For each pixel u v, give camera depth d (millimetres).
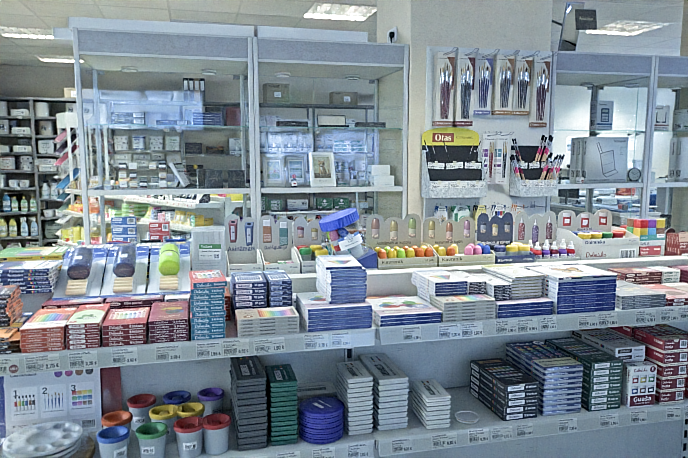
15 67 8847
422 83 3515
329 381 1823
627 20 5872
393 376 1644
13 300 1480
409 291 1864
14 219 9095
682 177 4114
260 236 1942
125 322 1413
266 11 5482
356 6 5366
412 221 2065
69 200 7493
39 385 1604
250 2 5161
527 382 1707
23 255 1733
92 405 1636
